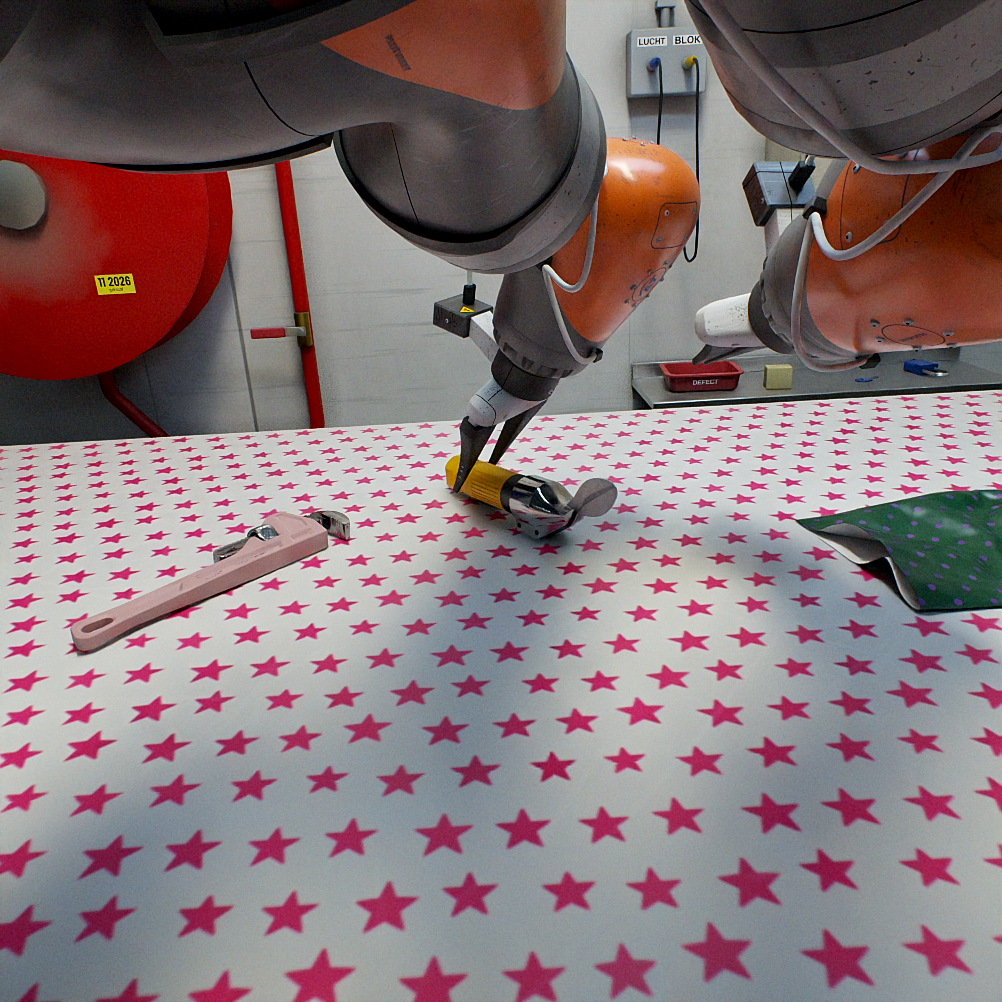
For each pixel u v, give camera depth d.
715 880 0.386
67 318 1.322
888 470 0.894
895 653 0.558
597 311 0.640
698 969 0.343
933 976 0.335
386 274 1.516
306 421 1.610
